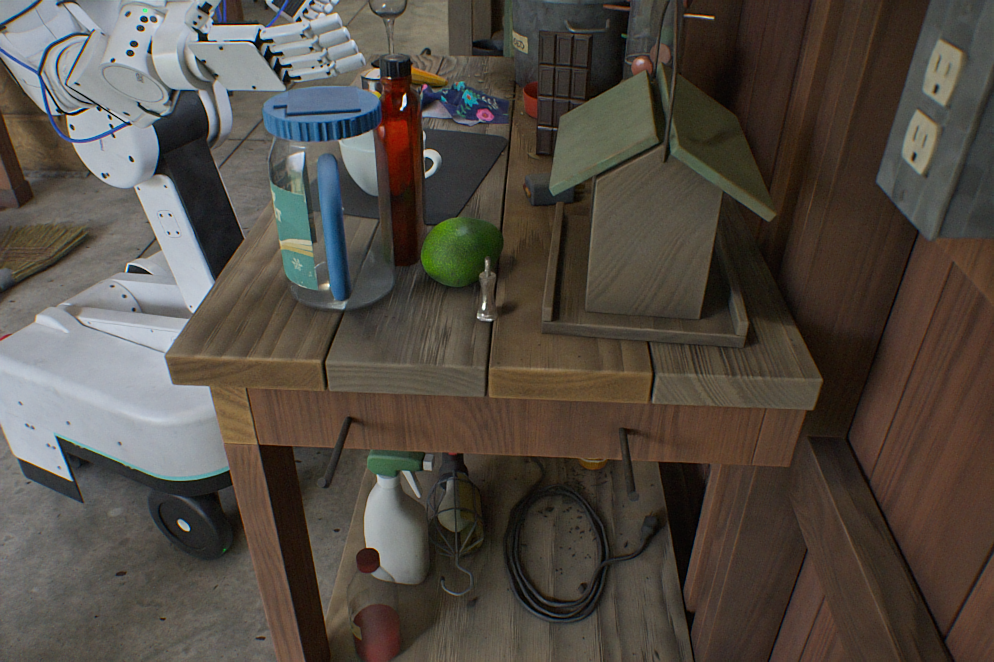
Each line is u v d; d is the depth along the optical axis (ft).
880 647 2.187
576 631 3.894
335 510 5.431
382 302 2.604
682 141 2.087
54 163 10.239
